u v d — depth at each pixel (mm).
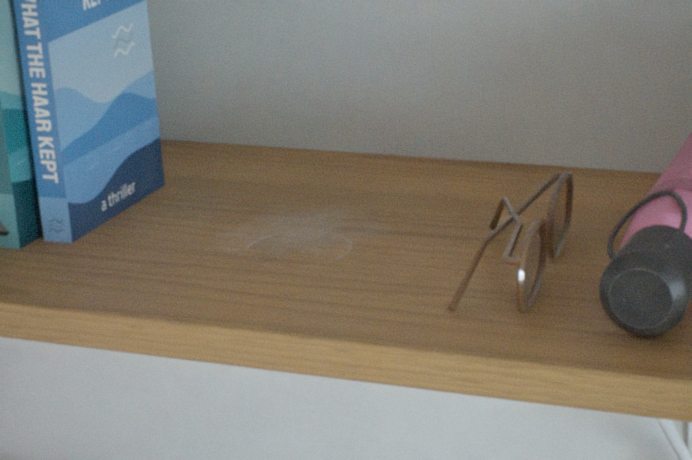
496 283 997
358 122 1243
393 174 1196
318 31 1233
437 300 979
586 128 1176
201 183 1205
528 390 897
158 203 1170
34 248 1102
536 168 1189
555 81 1174
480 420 1280
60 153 1089
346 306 979
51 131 1086
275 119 1269
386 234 1085
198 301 1000
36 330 1014
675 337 910
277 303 990
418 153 1232
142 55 1167
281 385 1341
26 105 1097
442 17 1192
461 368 909
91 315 995
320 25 1231
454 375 912
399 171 1202
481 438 1284
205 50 1275
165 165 1249
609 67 1156
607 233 1062
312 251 1065
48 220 1108
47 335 1012
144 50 1169
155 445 1408
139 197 1177
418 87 1216
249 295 1004
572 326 932
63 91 1085
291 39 1244
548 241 1007
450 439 1295
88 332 999
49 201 1103
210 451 1388
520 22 1171
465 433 1288
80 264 1070
